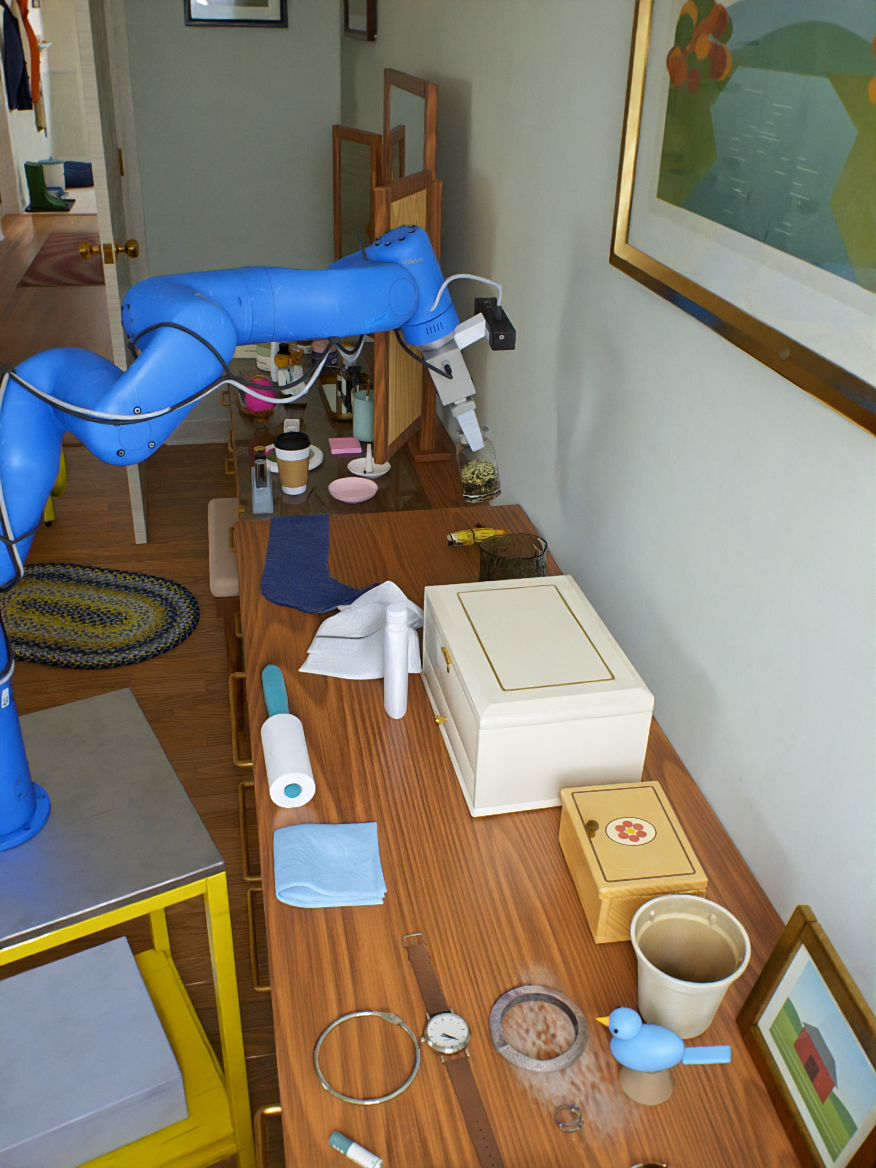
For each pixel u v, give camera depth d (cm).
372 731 117.9
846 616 82.1
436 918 94.0
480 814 105.4
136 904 116.3
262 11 342.0
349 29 312.8
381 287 116.9
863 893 82.2
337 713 120.7
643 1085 77.7
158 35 340.8
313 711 120.9
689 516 109.4
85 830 123.8
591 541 140.1
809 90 77.9
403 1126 76.1
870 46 70.1
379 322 118.4
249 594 144.1
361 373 251.4
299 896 94.3
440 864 100.0
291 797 105.5
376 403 181.3
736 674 101.4
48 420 107.5
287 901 94.0
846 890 84.6
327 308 114.4
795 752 91.3
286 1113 76.7
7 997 151.5
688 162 98.9
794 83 79.8
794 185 81.1
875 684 78.9
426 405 205.9
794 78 79.7
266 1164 85.0
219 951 126.2
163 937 171.7
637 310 118.9
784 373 83.0
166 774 133.3
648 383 117.4
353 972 88.4
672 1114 77.5
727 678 103.4
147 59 343.6
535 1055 81.7
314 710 121.1
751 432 95.1
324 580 147.5
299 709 121.2
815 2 76.0
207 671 271.7
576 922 94.0
